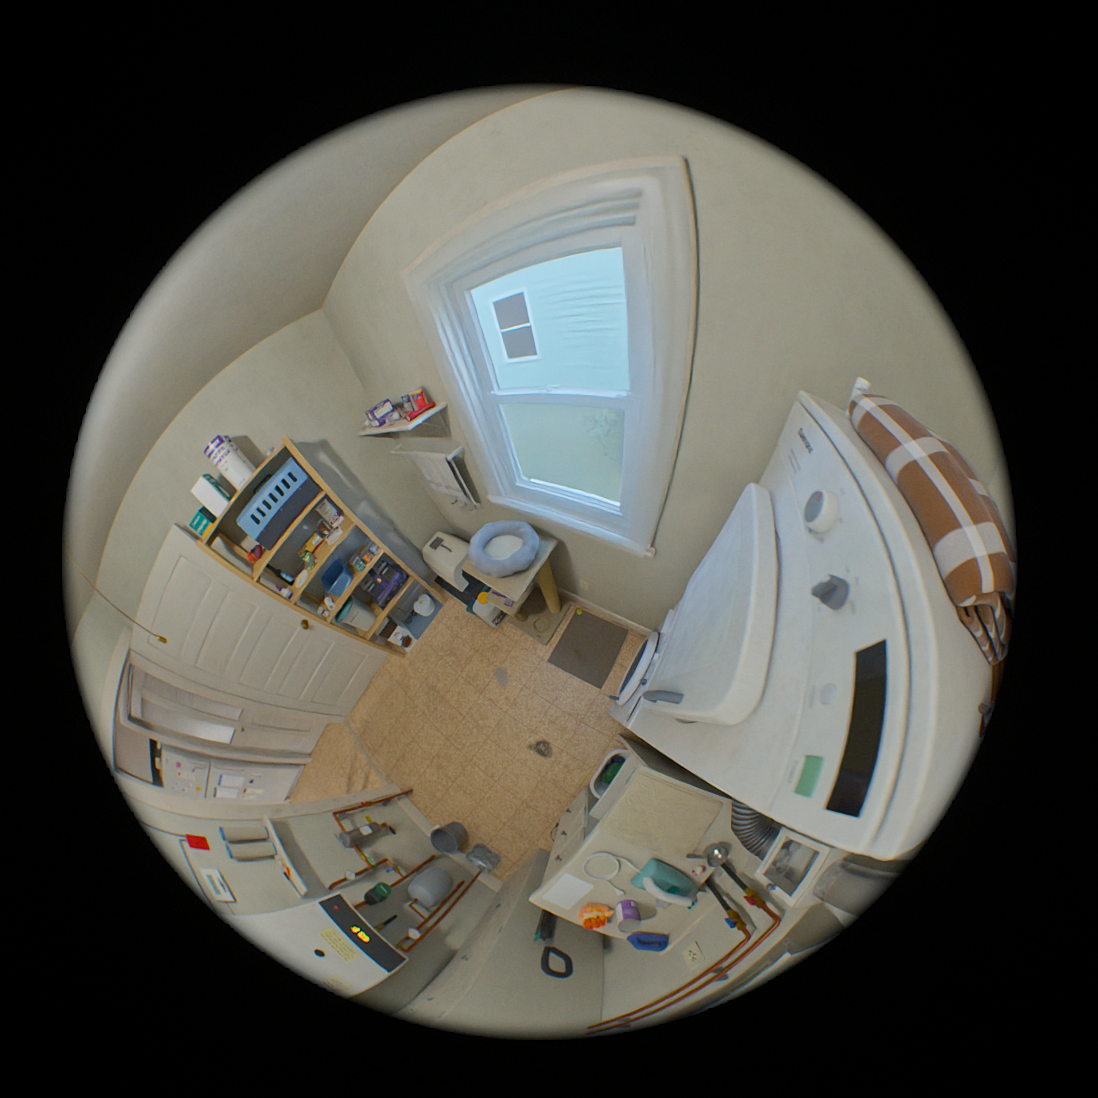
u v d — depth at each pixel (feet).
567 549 4.256
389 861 1.492
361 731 4.781
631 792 1.587
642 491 2.251
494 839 2.957
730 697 0.559
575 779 3.678
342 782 3.739
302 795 3.161
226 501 1.500
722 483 1.624
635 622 5.070
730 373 0.937
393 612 6.484
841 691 0.208
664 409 1.432
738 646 0.661
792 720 0.329
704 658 0.927
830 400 0.543
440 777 3.984
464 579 6.262
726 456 1.424
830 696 0.231
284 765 3.118
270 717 3.056
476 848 2.804
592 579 4.627
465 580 6.313
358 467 4.123
